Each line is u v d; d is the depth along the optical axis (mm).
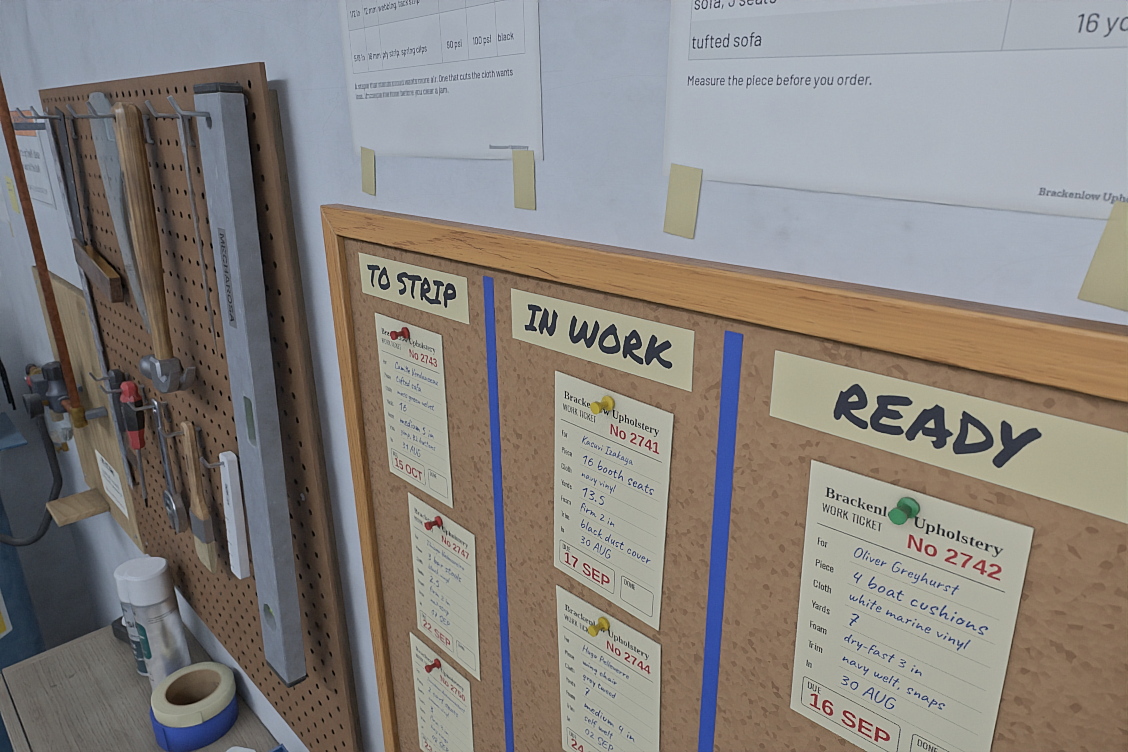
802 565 357
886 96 288
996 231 273
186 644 1253
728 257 359
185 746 1137
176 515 1069
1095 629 272
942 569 307
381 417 629
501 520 535
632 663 467
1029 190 262
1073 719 285
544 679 546
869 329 298
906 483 310
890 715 342
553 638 525
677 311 375
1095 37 239
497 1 426
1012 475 279
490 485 535
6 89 1425
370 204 580
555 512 486
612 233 408
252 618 1005
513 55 428
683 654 433
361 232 565
